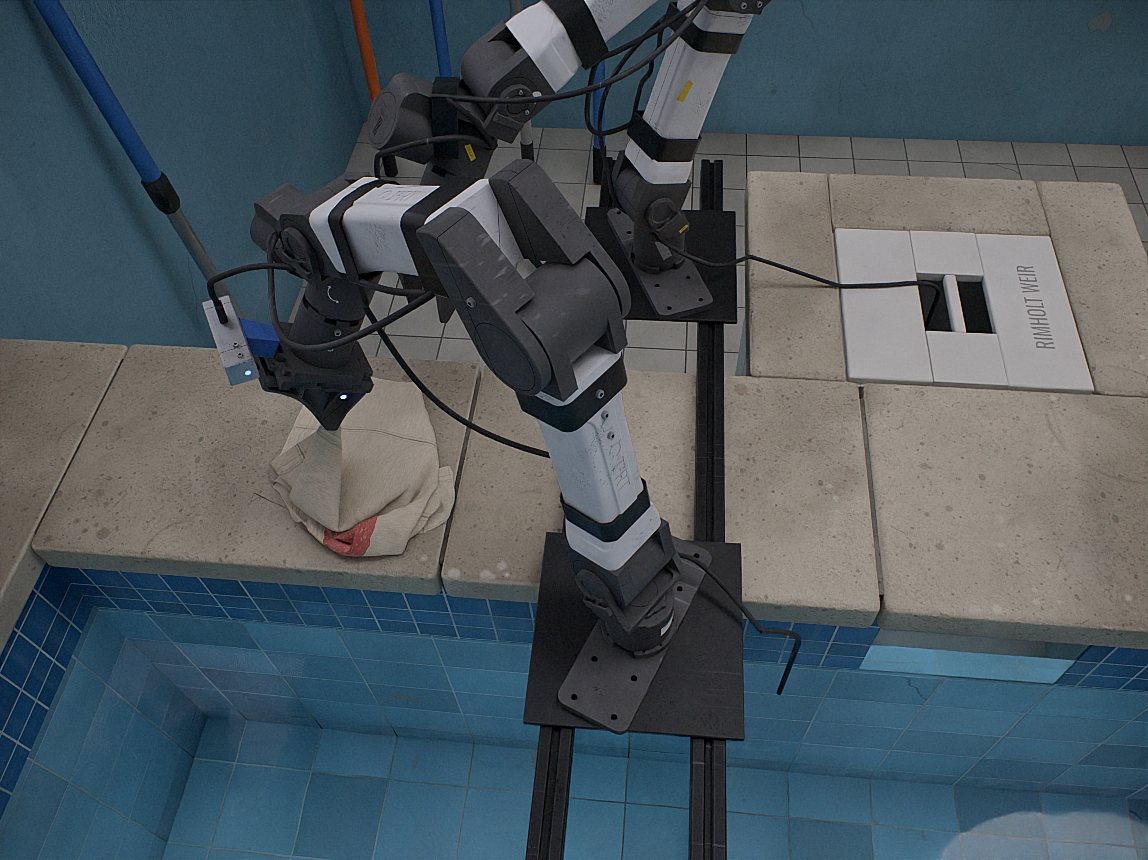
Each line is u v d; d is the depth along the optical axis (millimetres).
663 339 2274
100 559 1010
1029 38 2419
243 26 2022
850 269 1205
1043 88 2527
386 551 969
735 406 1080
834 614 941
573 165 2679
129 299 1653
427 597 1052
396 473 997
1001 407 1065
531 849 775
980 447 1033
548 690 849
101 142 1545
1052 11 2356
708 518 963
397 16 2546
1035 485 1002
